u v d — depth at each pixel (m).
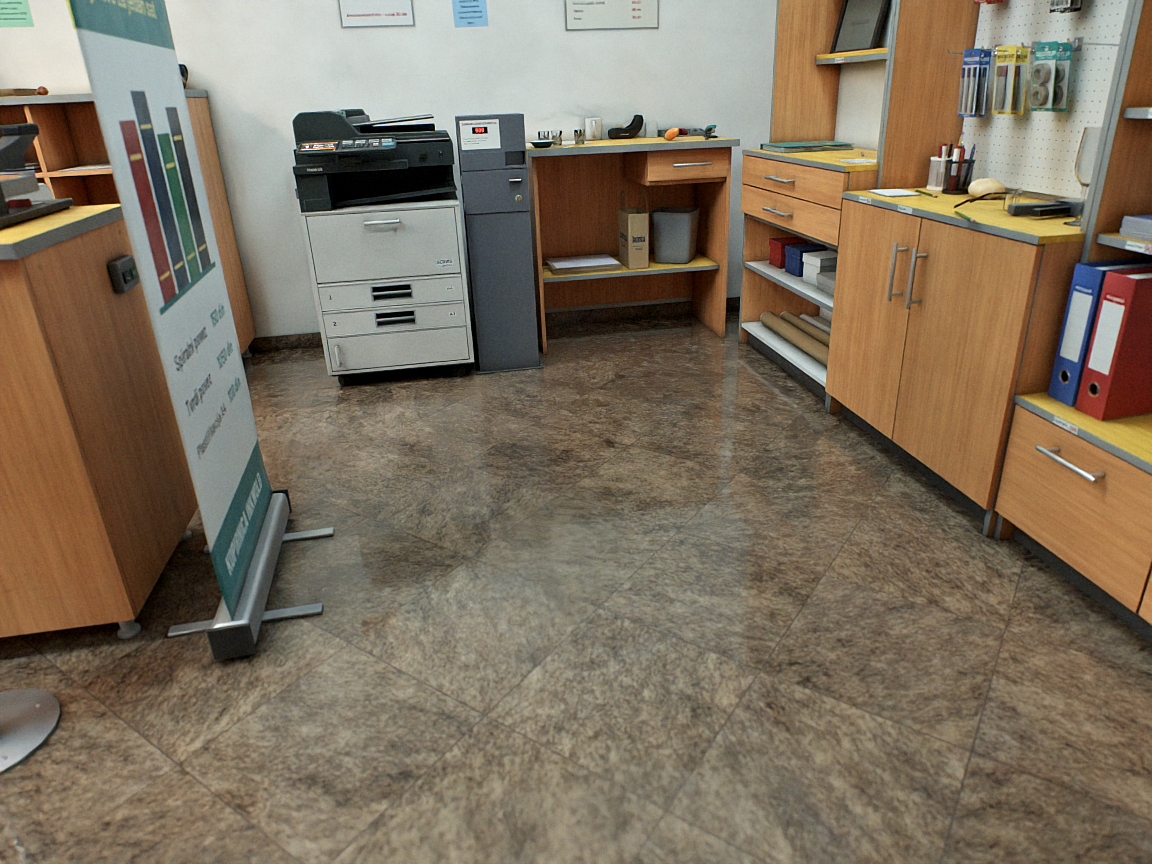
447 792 1.326
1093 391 1.743
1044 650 1.598
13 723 1.499
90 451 1.568
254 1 3.196
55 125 3.115
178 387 1.488
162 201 1.521
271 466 2.551
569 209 3.742
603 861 1.196
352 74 3.367
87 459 1.553
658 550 2.002
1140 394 1.681
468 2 3.342
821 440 2.582
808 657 1.607
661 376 3.215
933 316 2.095
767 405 2.882
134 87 1.433
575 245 3.815
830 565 1.911
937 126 2.449
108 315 1.717
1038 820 1.232
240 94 3.317
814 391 2.980
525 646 1.672
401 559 2.006
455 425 2.814
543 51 3.472
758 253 3.442
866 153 2.872
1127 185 1.660
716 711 1.477
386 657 1.655
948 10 2.316
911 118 2.424
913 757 1.358
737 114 3.737
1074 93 2.022
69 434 1.510
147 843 1.252
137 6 1.502
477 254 3.136
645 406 2.916
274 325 3.719
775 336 3.344
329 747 1.428
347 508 2.268
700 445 2.581
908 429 2.271
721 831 1.237
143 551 1.769
